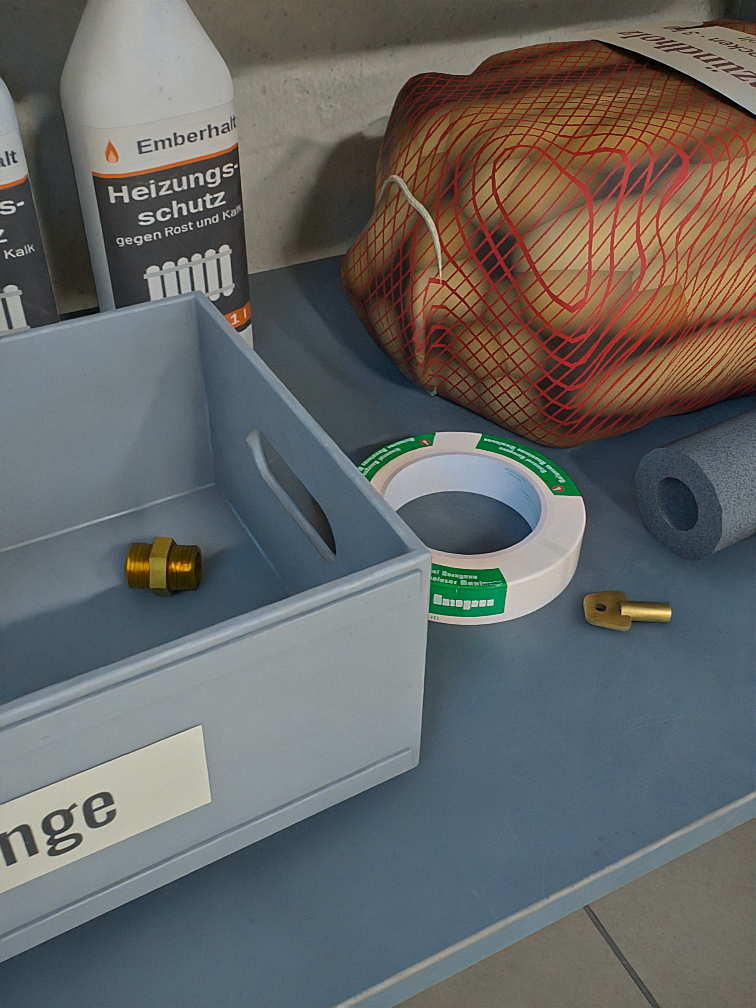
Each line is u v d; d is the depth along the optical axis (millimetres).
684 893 594
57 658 421
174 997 327
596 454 559
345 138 733
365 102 724
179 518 492
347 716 344
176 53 497
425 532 506
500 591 445
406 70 725
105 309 576
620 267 508
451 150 538
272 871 362
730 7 826
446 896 356
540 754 403
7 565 464
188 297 444
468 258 534
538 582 452
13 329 543
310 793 359
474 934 345
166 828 329
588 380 525
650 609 454
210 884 358
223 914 349
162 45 492
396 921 348
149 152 512
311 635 307
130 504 494
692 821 380
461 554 494
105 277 556
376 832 375
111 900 334
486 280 531
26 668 417
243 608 445
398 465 509
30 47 603
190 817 333
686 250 519
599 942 570
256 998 327
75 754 288
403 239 560
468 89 579
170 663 285
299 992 329
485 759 401
